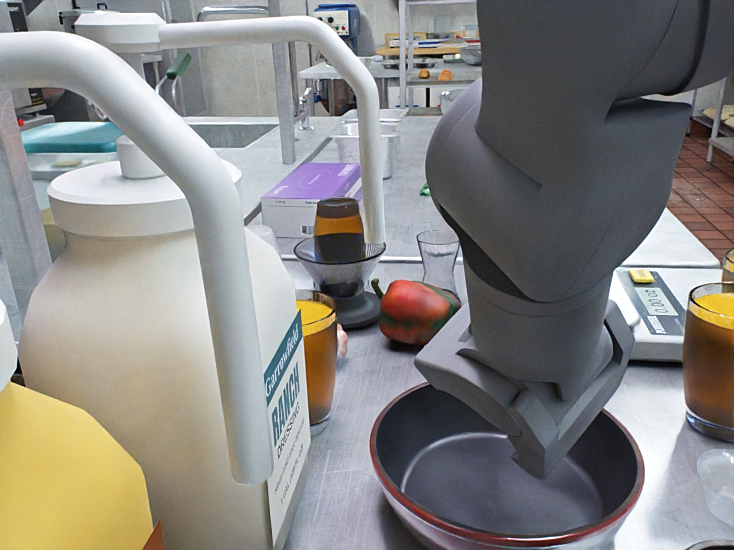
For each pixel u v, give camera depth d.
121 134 1.022
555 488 0.528
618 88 0.189
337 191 1.153
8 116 0.642
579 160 0.203
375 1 6.332
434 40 3.766
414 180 1.484
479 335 0.326
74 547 0.238
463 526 0.424
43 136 1.014
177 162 0.166
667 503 0.519
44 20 5.395
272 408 0.426
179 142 0.166
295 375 0.484
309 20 0.361
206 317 0.375
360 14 6.392
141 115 0.163
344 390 0.677
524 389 0.342
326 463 0.571
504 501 0.516
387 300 0.733
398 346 0.761
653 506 0.516
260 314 0.408
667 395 0.655
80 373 0.383
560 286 0.241
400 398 0.561
